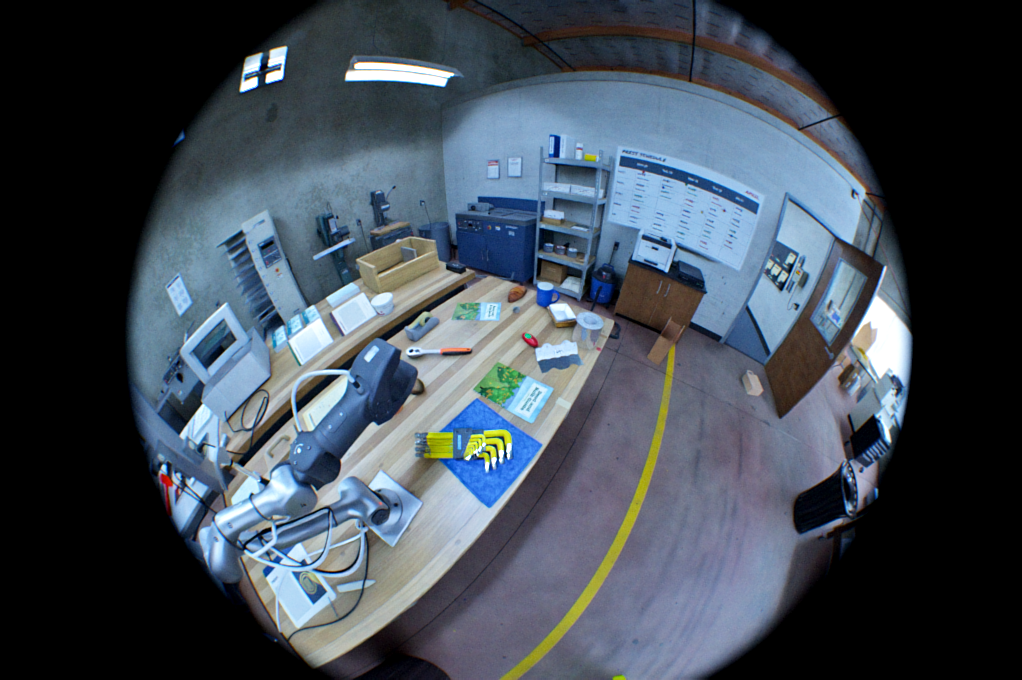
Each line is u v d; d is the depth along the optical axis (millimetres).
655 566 654
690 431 1362
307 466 171
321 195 1736
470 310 1006
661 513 930
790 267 1508
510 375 722
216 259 735
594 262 2753
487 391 675
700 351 2072
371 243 2659
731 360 1942
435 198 3350
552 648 308
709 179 1327
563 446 1377
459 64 1818
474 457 488
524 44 2057
